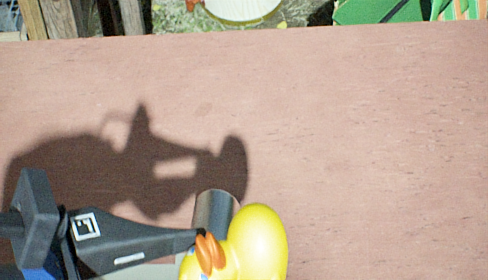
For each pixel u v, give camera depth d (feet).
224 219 2.985
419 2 6.551
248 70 3.772
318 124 3.533
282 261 1.753
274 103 3.628
